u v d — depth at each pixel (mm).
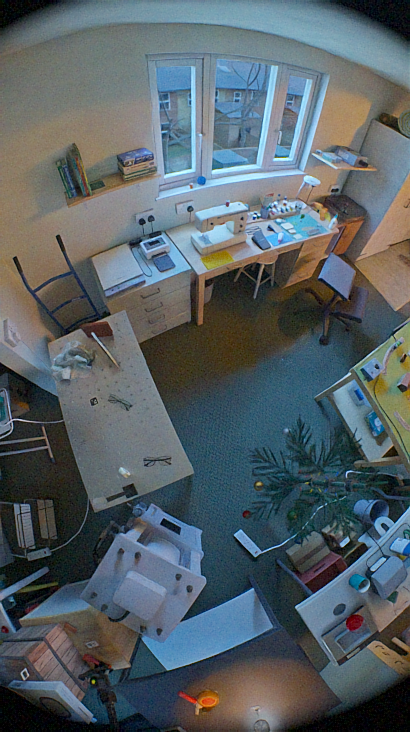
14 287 1379
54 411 1926
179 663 905
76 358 1263
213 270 1606
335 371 2084
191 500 1660
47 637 590
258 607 1121
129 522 1291
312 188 2006
